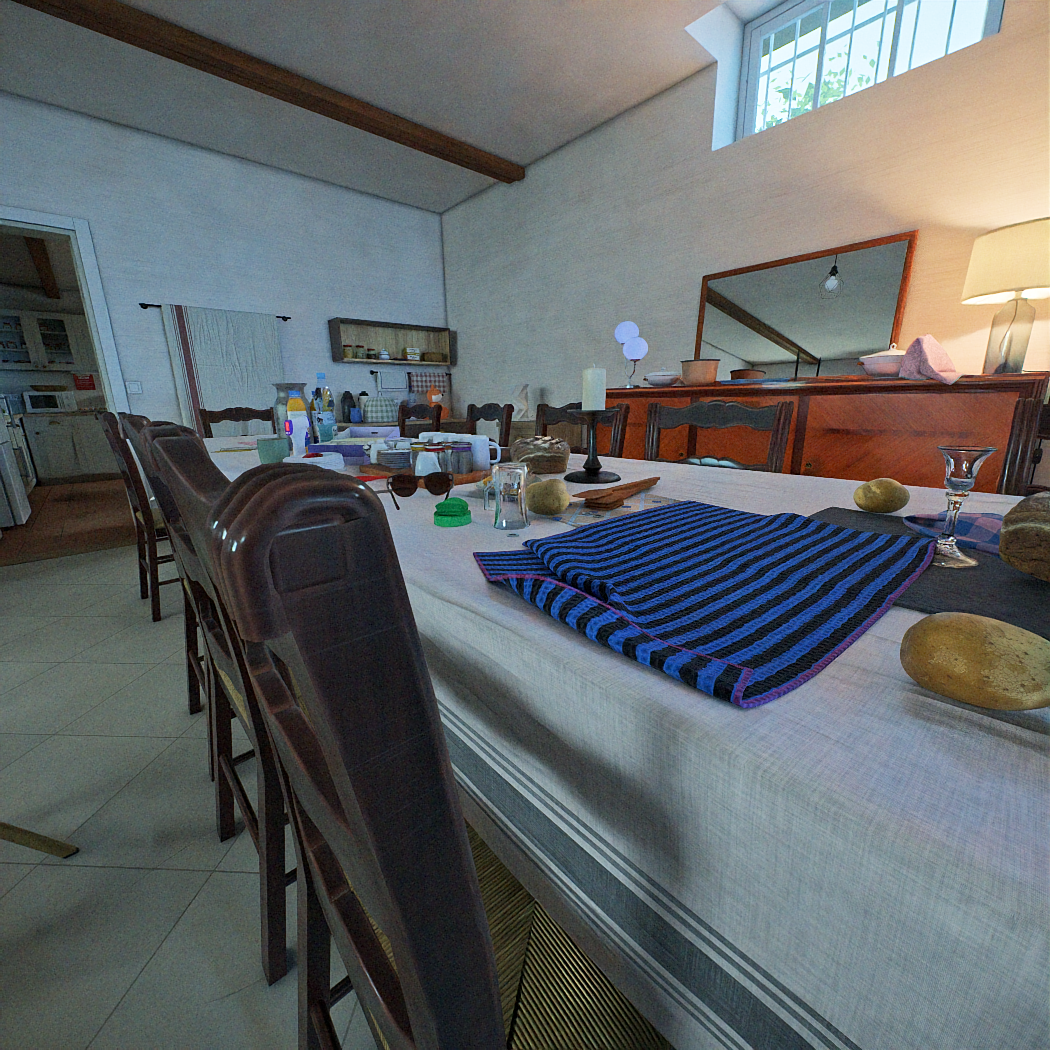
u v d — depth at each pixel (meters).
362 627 0.133
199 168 3.298
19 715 1.535
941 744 0.280
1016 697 0.289
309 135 3.166
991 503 0.827
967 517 0.676
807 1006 0.266
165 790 1.225
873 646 0.400
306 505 0.116
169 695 1.627
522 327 3.990
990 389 1.670
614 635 0.361
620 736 0.309
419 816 0.162
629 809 0.331
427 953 0.180
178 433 0.264
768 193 2.466
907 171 2.059
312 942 0.589
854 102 2.148
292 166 3.575
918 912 0.197
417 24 2.251
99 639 2.029
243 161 3.456
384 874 0.158
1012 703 0.293
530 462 1.323
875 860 0.204
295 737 0.290
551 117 3.014
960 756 0.269
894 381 1.852
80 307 6.370
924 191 2.031
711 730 0.267
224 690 0.968
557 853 0.421
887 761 0.256
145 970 0.835
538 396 3.996
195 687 1.515
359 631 0.132
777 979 0.276
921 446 1.832
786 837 0.234
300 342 3.918
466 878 0.185
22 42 2.318
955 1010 0.204
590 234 3.323
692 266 2.830
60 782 1.257
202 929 0.898
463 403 4.817
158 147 3.141
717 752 0.251
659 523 0.779
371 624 0.134
